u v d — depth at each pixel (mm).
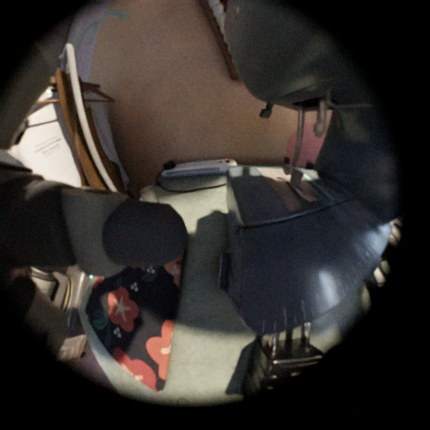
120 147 375
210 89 150
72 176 109
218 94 159
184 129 281
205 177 268
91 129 106
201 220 147
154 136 317
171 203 204
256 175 72
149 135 316
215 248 100
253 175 73
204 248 104
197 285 60
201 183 245
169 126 281
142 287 52
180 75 118
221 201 171
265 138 208
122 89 133
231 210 79
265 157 257
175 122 266
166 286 57
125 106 207
